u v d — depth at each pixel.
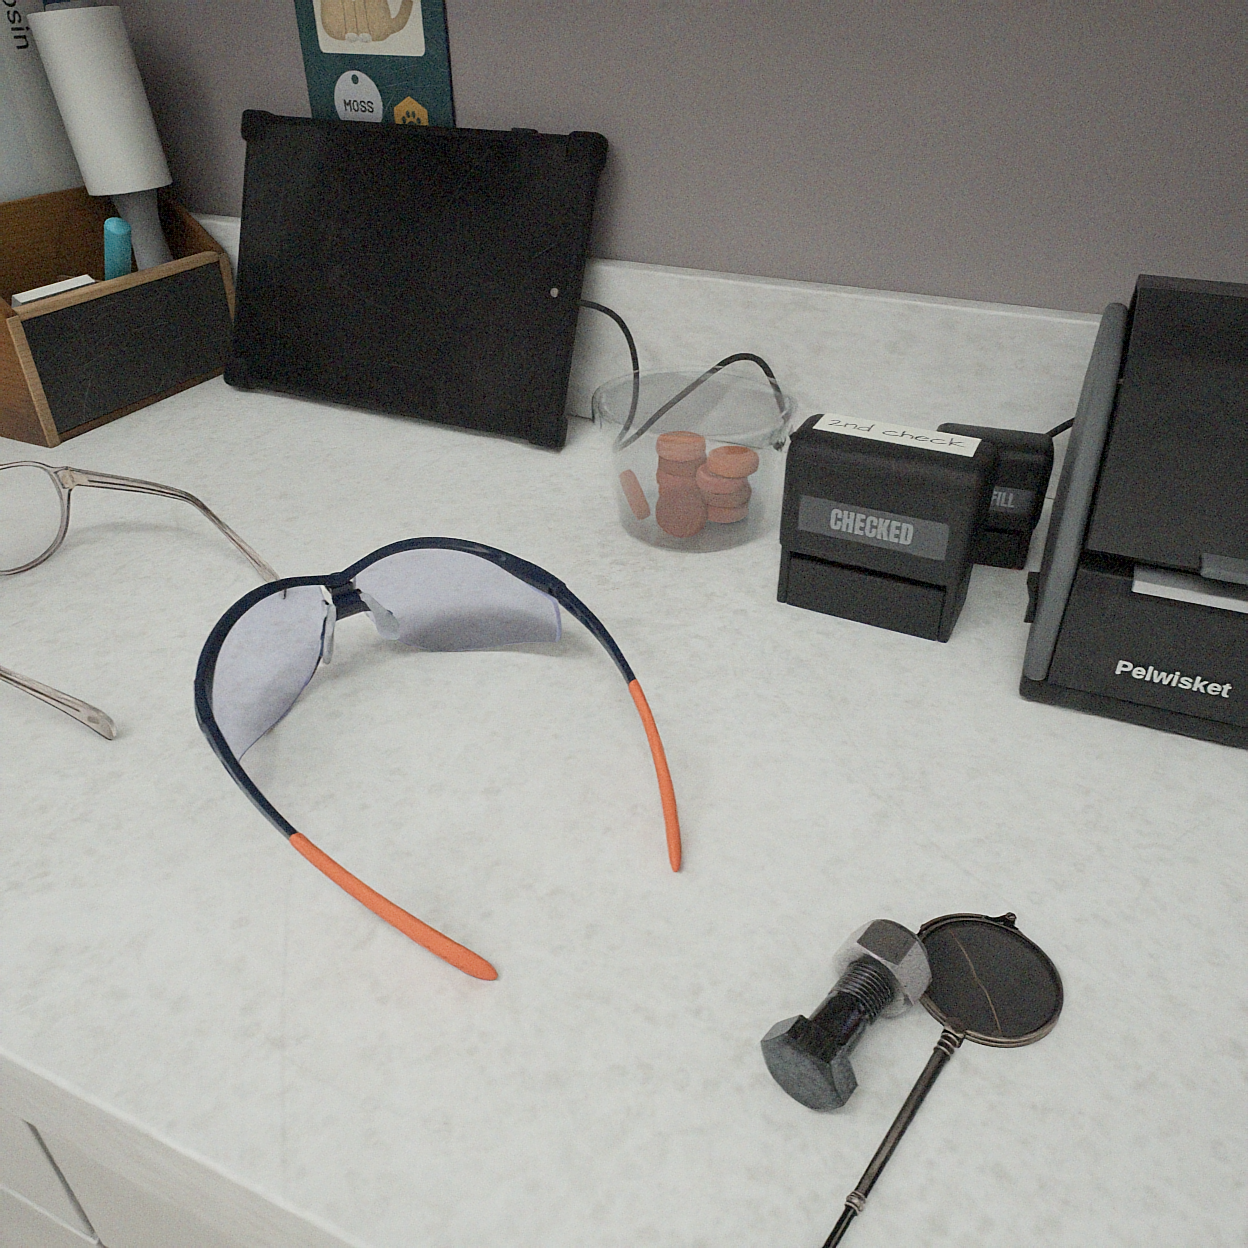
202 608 0.460
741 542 0.512
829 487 0.421
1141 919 0.310
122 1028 0.278
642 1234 0.233
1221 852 0.333
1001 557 0.487
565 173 0.571
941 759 0.372
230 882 0.322
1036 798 0.355
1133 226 0.489
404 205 0.615
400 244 0.619
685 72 0.539
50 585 0.477
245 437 0.626
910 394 0.555
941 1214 0.237
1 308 0.568
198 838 0.339
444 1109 0.259
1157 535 0.355
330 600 0.465
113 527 0.526
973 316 0.521
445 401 0.623
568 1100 0.261
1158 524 0.356
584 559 0.497
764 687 0.409
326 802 0.353
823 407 0.580
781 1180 0.243
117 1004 0.285
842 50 0.503
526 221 0.584
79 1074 0.267
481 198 0.594
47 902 0.316
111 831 0.341
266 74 0.646
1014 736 0.383
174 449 0.610
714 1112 0.258
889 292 0.545
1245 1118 0.256
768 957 0.298
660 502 0.499
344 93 0.626
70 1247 0.444
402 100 0.612
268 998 0.286
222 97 0.668
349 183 0.628
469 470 0.585
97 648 0.433
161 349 0.669
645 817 0.347
